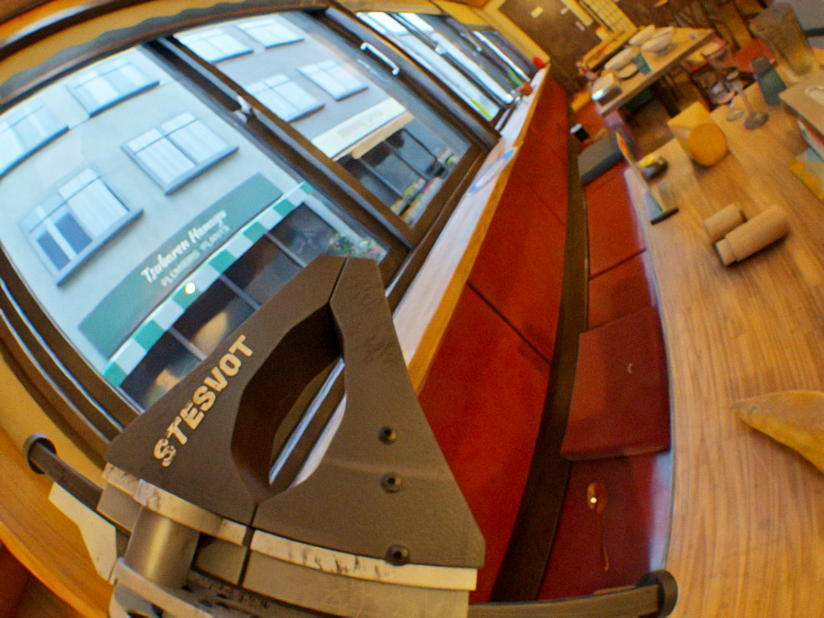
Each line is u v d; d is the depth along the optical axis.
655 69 0.969
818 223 0.202
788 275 0.231
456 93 1.290
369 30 1.139
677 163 0.554
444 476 0.058
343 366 0.599
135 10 0.536
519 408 0.693
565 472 0.645
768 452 0.169
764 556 0.111
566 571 0.458
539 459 0.720
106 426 0.338
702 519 0.189
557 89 3.094
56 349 0.351
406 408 0.068
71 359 0.364
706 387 0.276
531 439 0.678
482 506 0.542
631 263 0.907
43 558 0.112
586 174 1.509
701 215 0.423
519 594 0.489
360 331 0.083
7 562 0.091
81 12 0.389
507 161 0.846
